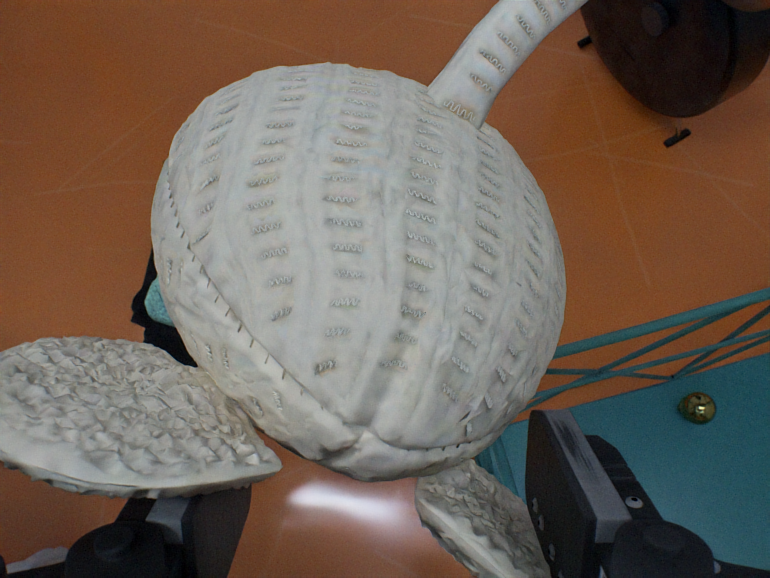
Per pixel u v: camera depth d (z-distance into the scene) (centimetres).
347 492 40.0
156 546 8.4
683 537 8.3
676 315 22.8
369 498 39.8
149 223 48.4
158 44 54.2
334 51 51.6
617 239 43.4
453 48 50.3
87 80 53.8
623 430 38.7
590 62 48.3
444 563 38.0
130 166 50.3
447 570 37.8
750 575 8.5
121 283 46.9
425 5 52.1
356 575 38.4
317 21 52.9
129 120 51.9
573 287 42.7
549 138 46.6
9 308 47.4
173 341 42.7
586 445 11.0
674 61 38.3
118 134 51.5
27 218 49.9
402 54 50.7
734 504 36.6
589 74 48.0
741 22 33.0
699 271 42.0
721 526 36.3
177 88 52.3
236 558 39.5
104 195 49.7
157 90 52.5
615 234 43.5
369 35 51.7
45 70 54.8
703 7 33.8
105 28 55.6
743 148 44.5
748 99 45.7
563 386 31.4
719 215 43.1
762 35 33.9
